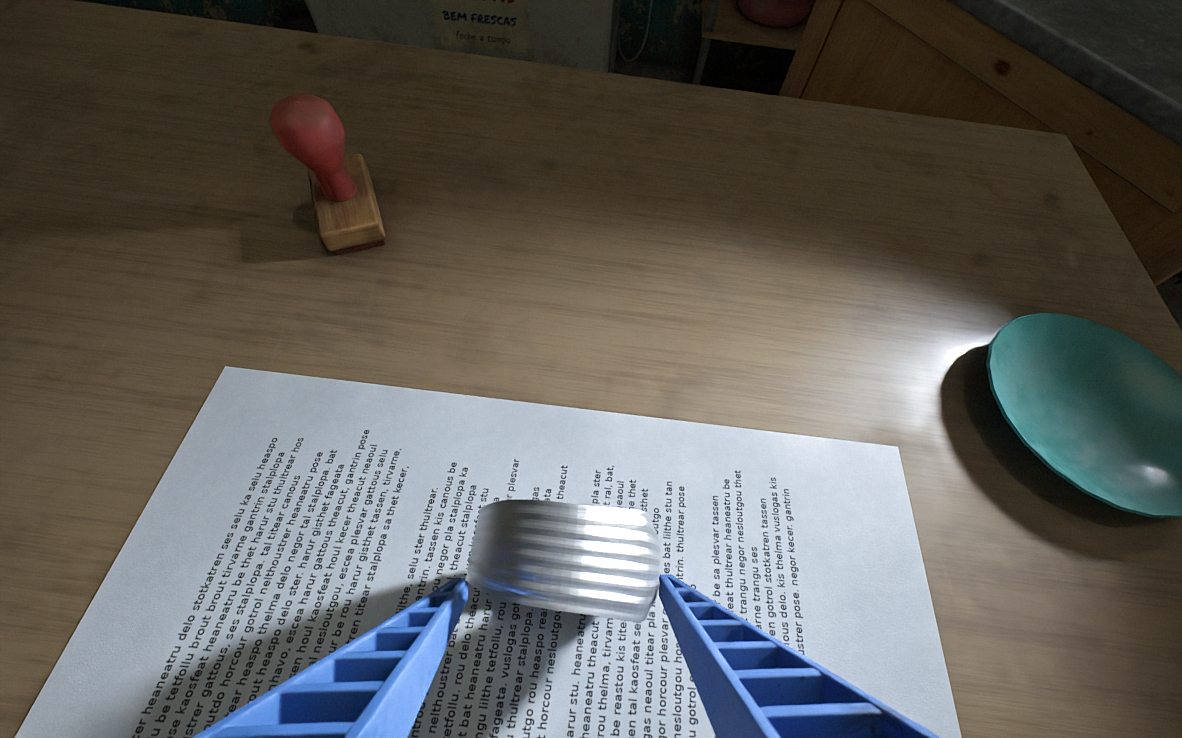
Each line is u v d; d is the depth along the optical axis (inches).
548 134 11.47
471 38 57.36
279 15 75.48
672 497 7.36
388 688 3.31
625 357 8.55
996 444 8.20
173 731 5.61
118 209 9.44
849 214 10.80
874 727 3.07
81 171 9.86
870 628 6.65
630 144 11.49
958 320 9.49
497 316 8.80
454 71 12.47
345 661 3.76
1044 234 10.91
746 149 11.70
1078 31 18.30
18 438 7.14
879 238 10.48
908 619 6.73
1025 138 12.73
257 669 5.95
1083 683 6.50
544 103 12.06
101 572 6.36
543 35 56.18
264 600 6.32
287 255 9.16
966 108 22.10
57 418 7.33
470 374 8.17
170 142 10.46
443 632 4.69
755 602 6.71
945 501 7.63
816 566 7.00
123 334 8.10
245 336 8.24
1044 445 7.99
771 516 7.32
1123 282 10.32
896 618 6.73
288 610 6.28
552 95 12.25
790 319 9.22
